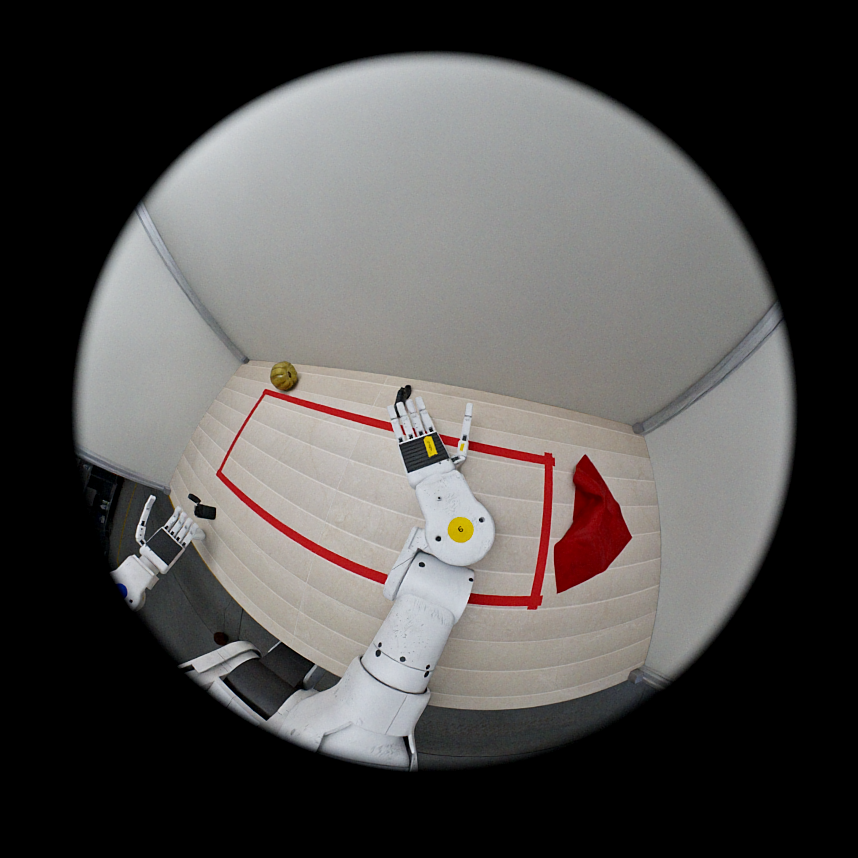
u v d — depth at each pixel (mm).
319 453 377
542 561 246
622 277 145
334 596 214
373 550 272
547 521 287
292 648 124
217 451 364
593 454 355
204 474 315
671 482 231
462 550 159
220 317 383
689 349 149
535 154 67
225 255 189
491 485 337
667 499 227
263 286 282
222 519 257
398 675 61
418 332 354
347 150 80
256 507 292
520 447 378
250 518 275
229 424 421
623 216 81
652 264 104
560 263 173
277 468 351
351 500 323
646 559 188
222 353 493
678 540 150
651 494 271
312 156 76
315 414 436
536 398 431
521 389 420
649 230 73
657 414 307
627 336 211
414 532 189
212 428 412
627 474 314
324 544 270
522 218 141
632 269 127
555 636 151
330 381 499
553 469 345
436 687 109
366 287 282
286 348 489
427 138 73
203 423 424
